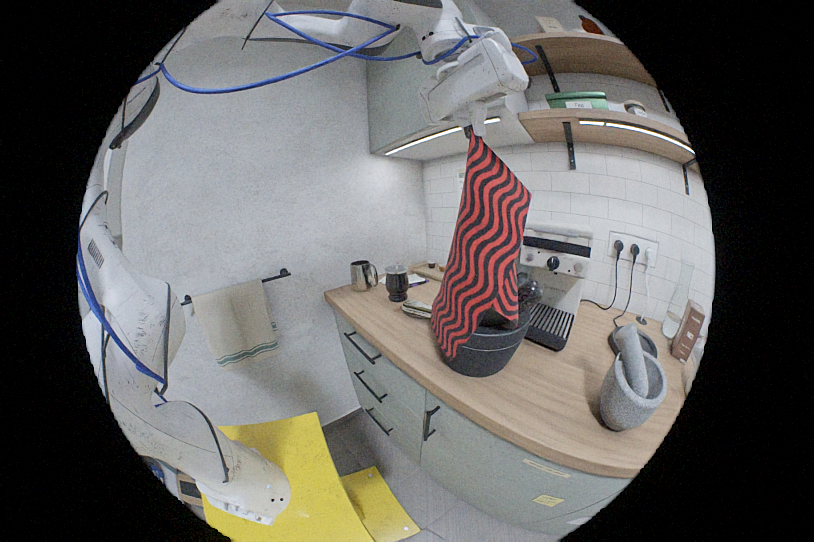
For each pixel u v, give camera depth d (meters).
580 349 0.288
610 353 0.231
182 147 0.279
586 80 0.201
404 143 0.640
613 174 0.299
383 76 0.540
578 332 0.343
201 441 0.068
